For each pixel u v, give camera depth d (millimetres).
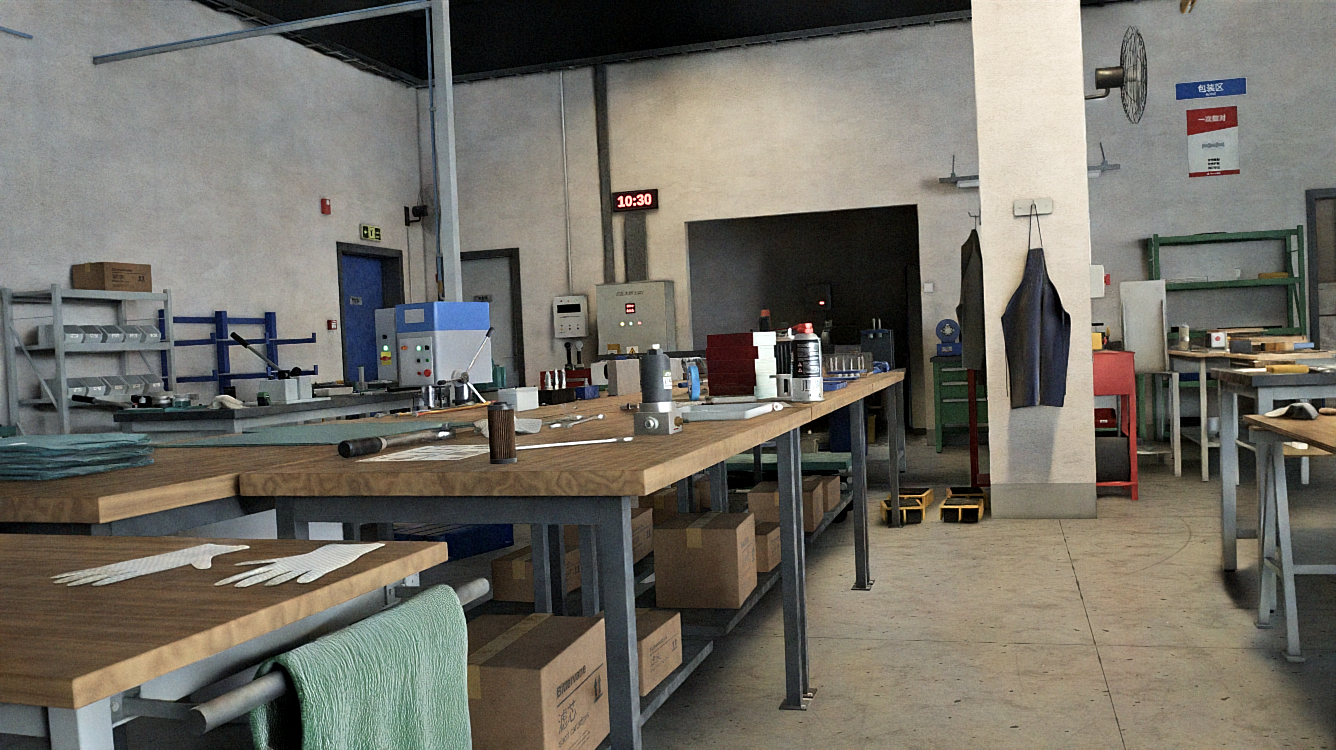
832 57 10458
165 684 963
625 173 11132
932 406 10337
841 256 14099
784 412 2911
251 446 2537
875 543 5539
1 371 6723
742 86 10732
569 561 3870
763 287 14422
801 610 3180
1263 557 3561
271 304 9330
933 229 10257
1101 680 3182
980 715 2946
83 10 7415
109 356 7581
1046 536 5493
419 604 1166
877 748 2746
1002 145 5984
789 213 10676
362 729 1026
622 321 10875
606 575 1732
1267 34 9327
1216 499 6368
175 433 5047
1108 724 2820
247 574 1201
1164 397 9725
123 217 7740
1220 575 4430
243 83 9046
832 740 2819
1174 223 9631
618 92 11113
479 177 11617
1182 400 9681
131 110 7834
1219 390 4474
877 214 13938
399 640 1098
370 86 10918
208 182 8610
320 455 2201
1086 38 9773
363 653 1039
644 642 2663
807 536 4761
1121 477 6552
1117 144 9740
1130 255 9754
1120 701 2991
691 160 10920
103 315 7539
